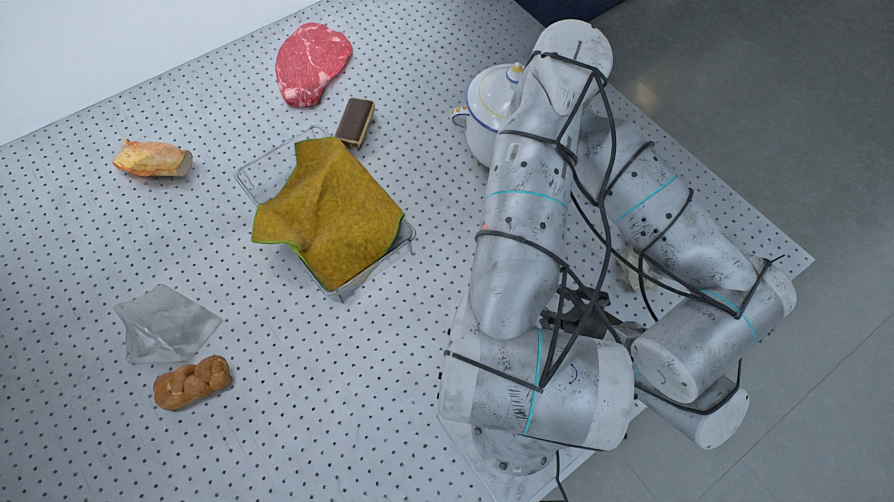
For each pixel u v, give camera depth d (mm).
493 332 549
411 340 993
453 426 909
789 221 2016
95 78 1196
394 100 1260
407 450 907
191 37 1261
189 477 885
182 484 880
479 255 595
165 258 1064
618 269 1064
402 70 1299
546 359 533
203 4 1220
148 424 922
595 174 694
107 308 1015
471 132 1072
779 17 2514
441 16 1385
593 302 529
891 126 2227
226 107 1240
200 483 881
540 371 527
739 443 1656
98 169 1158
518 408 527
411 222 1108
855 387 1738
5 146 1181
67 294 1027
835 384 1742
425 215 1116
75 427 921
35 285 1035
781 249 1089
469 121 1065
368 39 1345
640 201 672
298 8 1381
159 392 898
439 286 1043
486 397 527
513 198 586
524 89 651
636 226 686
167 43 1236
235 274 1050
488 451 863
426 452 906
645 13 2520
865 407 1710
